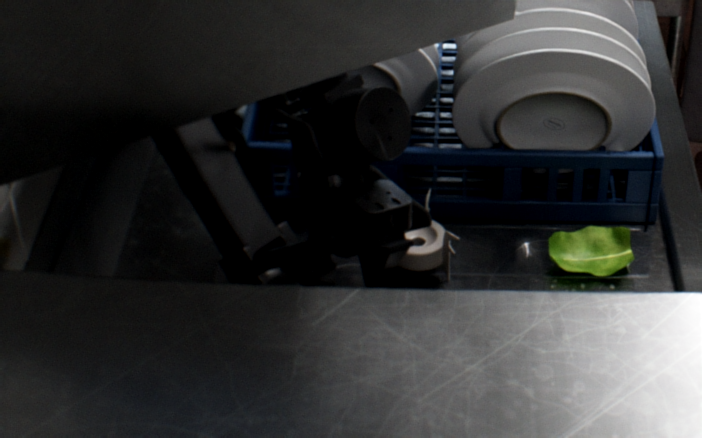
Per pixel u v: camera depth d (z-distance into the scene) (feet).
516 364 2.013
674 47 6.926
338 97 3.408
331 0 2.161
